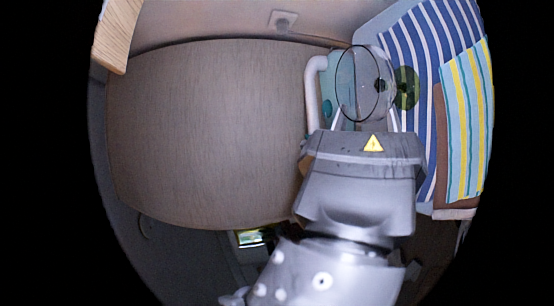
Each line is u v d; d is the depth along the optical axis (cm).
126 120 19.4
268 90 43.7
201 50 35.8
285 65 46.7
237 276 238.2
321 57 33.2
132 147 20.3
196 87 34.8
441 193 6.9
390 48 20.2
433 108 12.0
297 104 47.2
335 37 48.8
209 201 33.0
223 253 241.0
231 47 39.9
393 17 18.0
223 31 37.5
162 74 29.4
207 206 32.4
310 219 6.2
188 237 112.5
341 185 7.0
